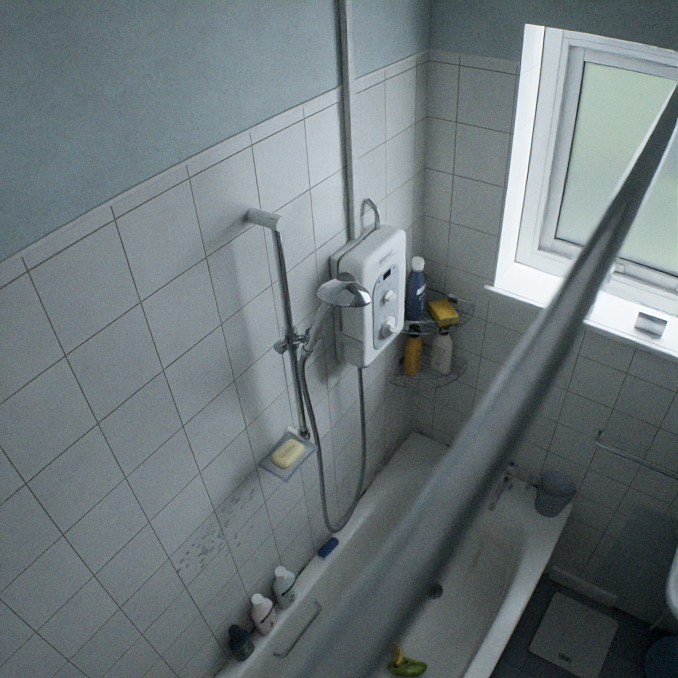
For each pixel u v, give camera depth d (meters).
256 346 1.215
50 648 0.974
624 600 2.141
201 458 1.189
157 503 1.114
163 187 0.856
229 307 1.095
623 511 1.873
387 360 1.845
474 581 2.198
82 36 0.647
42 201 0.693
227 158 0.947
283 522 1.630
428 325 1.938
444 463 0.232
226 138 0.927
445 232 1.675
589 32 1.117
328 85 1.096
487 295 1.716
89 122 0.707
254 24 0.876
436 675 1.931
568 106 1.414
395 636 0.181
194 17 0.776
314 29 0.999
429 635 2.050
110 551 1.039
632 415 1.632
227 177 0.964
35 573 0.890
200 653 1.488
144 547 1.125
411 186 1.554
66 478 0.889
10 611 0.864
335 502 1.910
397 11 1.193
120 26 0.685
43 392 0.798
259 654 1.669
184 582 1.297
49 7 0.595
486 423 0.241
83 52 0.658
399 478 2.141
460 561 2.250
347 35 1.056
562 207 1.611
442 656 1.984
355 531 1.987
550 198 1.603
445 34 1.316
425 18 1.300
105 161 0.751
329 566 1.894
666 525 1.784
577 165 1.510
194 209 0.928
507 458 0.236
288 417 1.438
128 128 0.762
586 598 2.246
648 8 1.014
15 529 0.827
